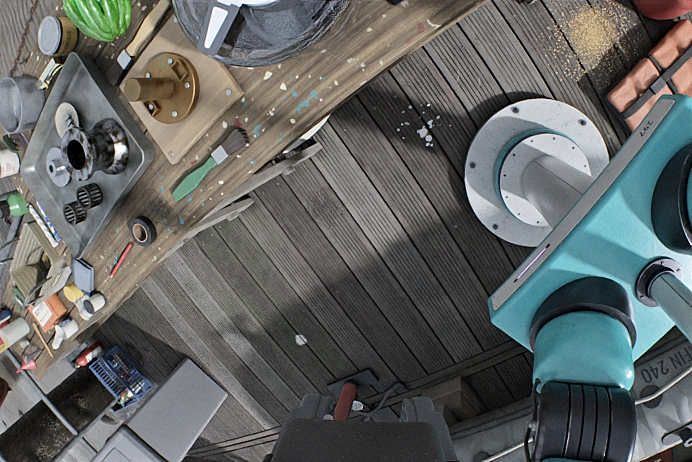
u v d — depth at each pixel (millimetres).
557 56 1053
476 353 1565
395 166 1342
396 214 1412
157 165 652
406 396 1755
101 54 589
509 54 1093
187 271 1787
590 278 506
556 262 516
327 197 1453
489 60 1118
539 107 1094
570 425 371
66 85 617
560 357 457
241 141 578
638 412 837
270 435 2163
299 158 1232
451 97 1199
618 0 915
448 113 1223
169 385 1826
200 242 1694
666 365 845
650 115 443
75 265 802
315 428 67
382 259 1509
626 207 457
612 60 1002
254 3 358
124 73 588
